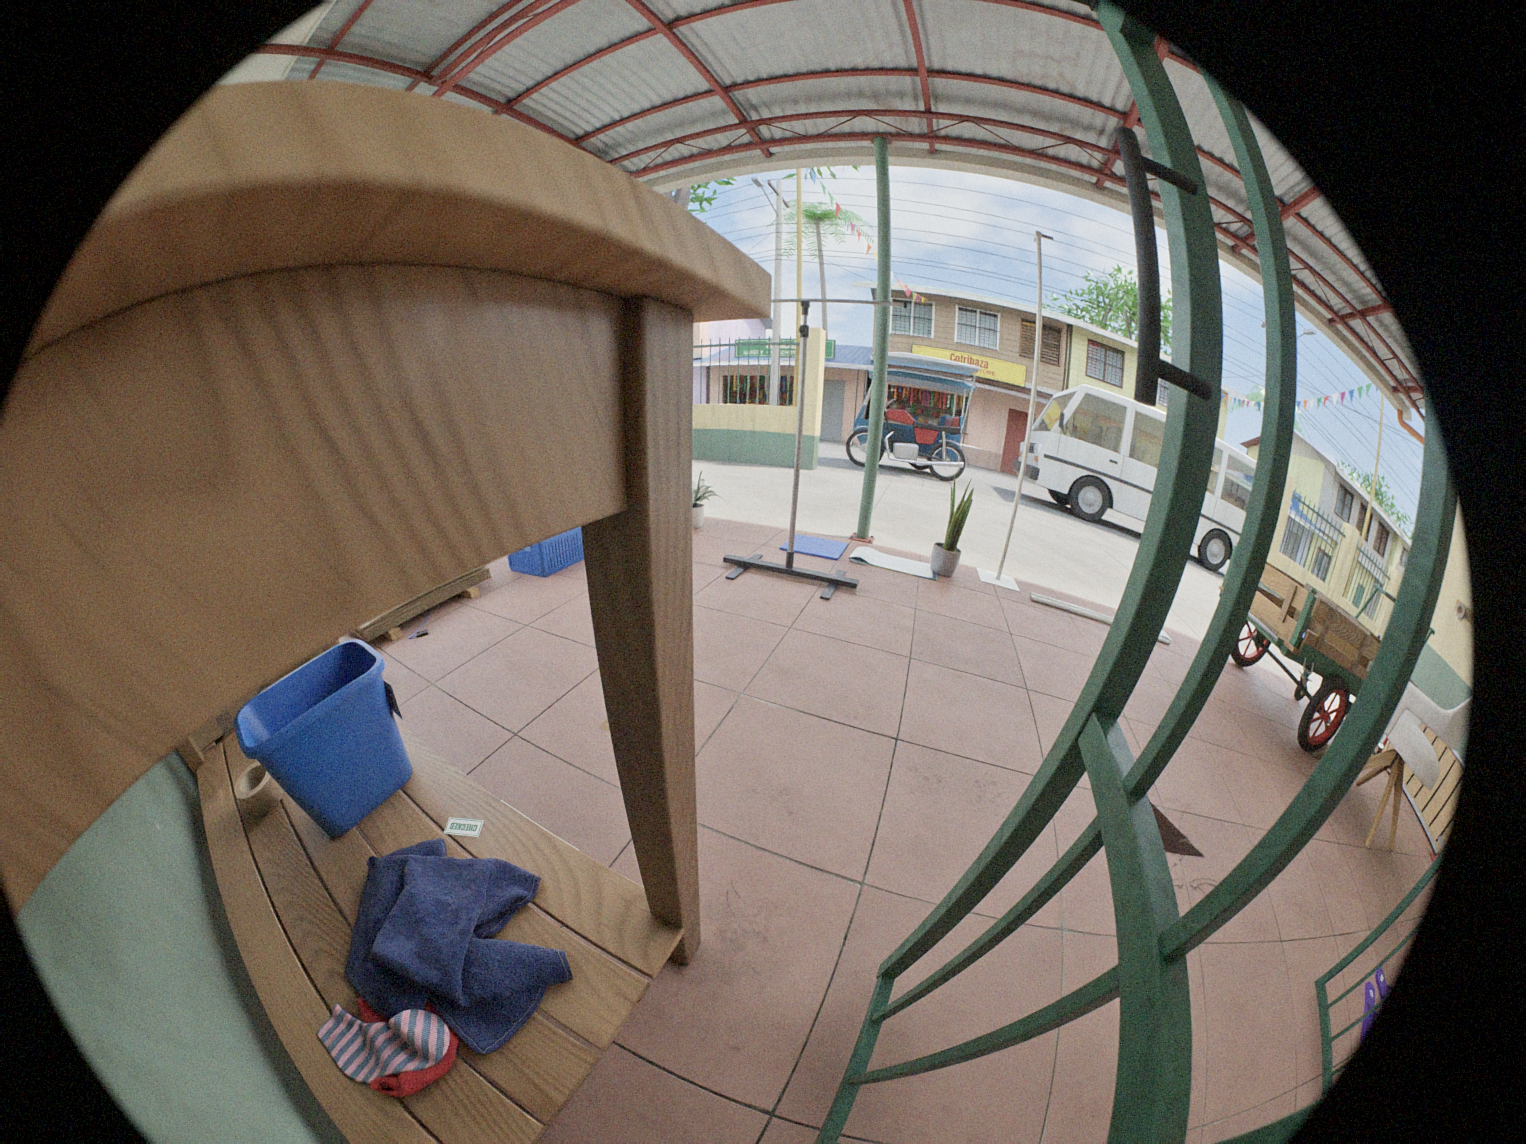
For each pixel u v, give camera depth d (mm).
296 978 243
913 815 737
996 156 1004
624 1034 406
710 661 1202
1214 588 2594
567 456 146
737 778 833
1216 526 3161
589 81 801
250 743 337
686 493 214
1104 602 1772
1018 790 764
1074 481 4424
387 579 96
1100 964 391
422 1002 274
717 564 1882
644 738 267
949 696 1066
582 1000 335
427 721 926
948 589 1739
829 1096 327
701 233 109
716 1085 349
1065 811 693
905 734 941
